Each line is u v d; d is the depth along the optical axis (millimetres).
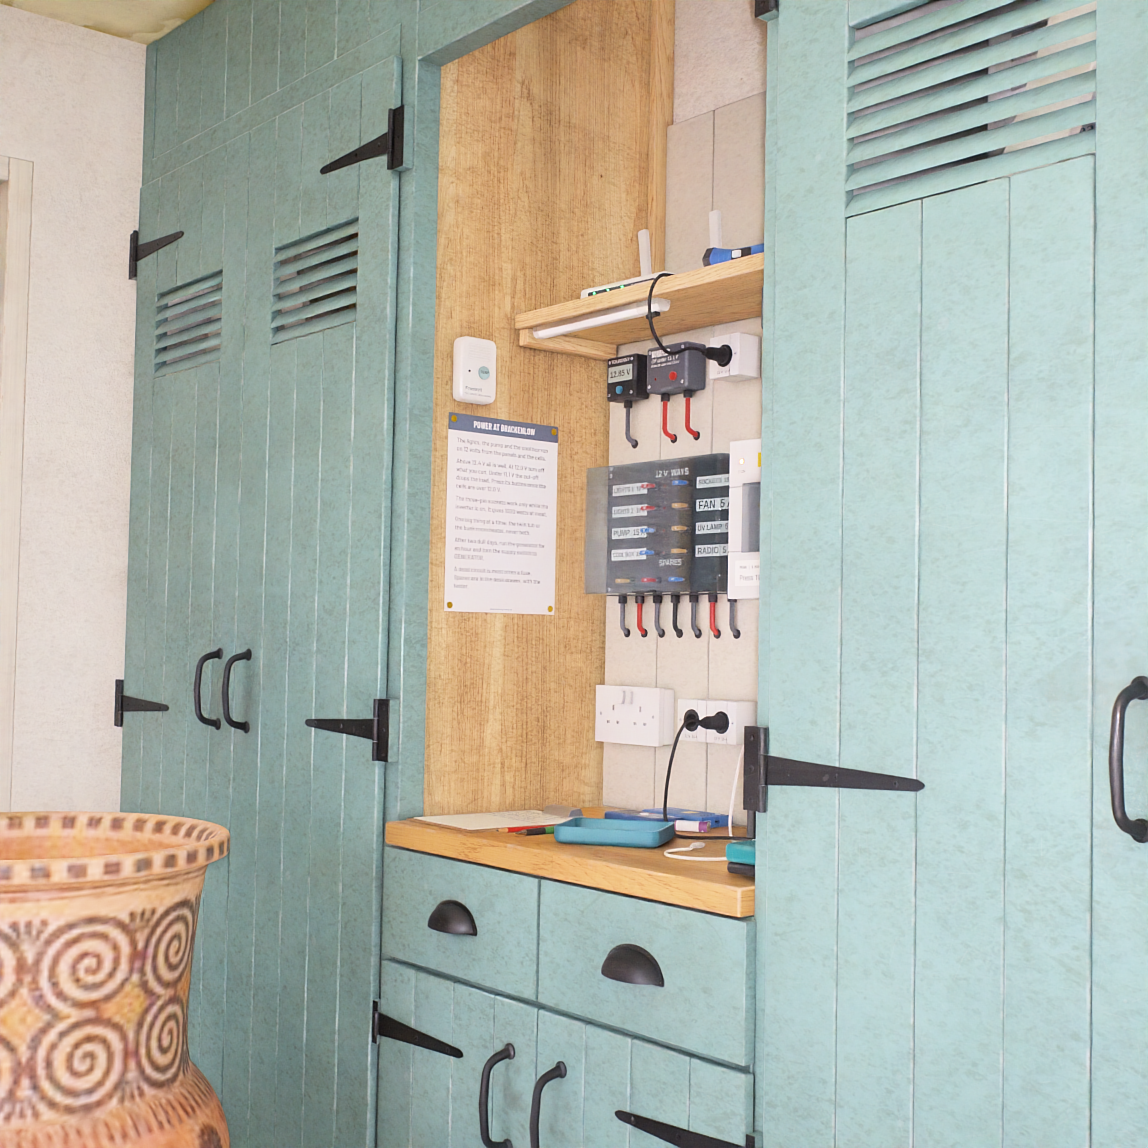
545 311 2265
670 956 1701
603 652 2443
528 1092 1887
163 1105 1717
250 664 2494
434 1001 2051
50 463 2837
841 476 1541
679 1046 1710
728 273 1971
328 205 2361
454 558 2257
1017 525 1378
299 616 2376
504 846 1939
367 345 2256
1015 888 1363
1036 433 1366
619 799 2384
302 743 2352
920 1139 1431
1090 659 1316
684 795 2271
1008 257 1400
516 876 1923
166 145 2887
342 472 2295
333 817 2272
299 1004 2325
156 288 2845
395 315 2225
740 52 2438
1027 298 1380
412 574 2194
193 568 2671
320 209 2381
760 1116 1611
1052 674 1343
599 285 2454
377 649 2199
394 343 2223
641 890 1737
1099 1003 1295
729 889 1630
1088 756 1313
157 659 2770
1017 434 1382
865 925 1492
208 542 2630
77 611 2864
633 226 2504
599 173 2459
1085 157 1340
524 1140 1889
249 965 2453
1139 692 1262
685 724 2108
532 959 1891
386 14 2296
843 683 1527
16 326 2801
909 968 1449
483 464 2295
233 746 2528
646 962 1719
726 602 2222
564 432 2400
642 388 2357
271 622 2445
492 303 2314
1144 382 1288
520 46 2359
